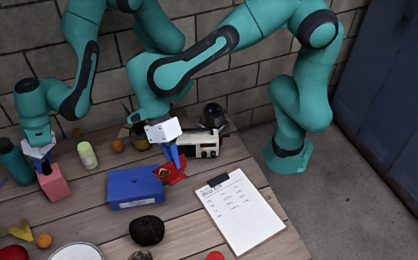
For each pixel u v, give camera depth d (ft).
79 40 3.543
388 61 6.342
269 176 7.496
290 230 4.143
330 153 7.862
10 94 5.499
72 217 4.304
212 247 4.045
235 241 4.048
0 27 4.736
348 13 6.819
